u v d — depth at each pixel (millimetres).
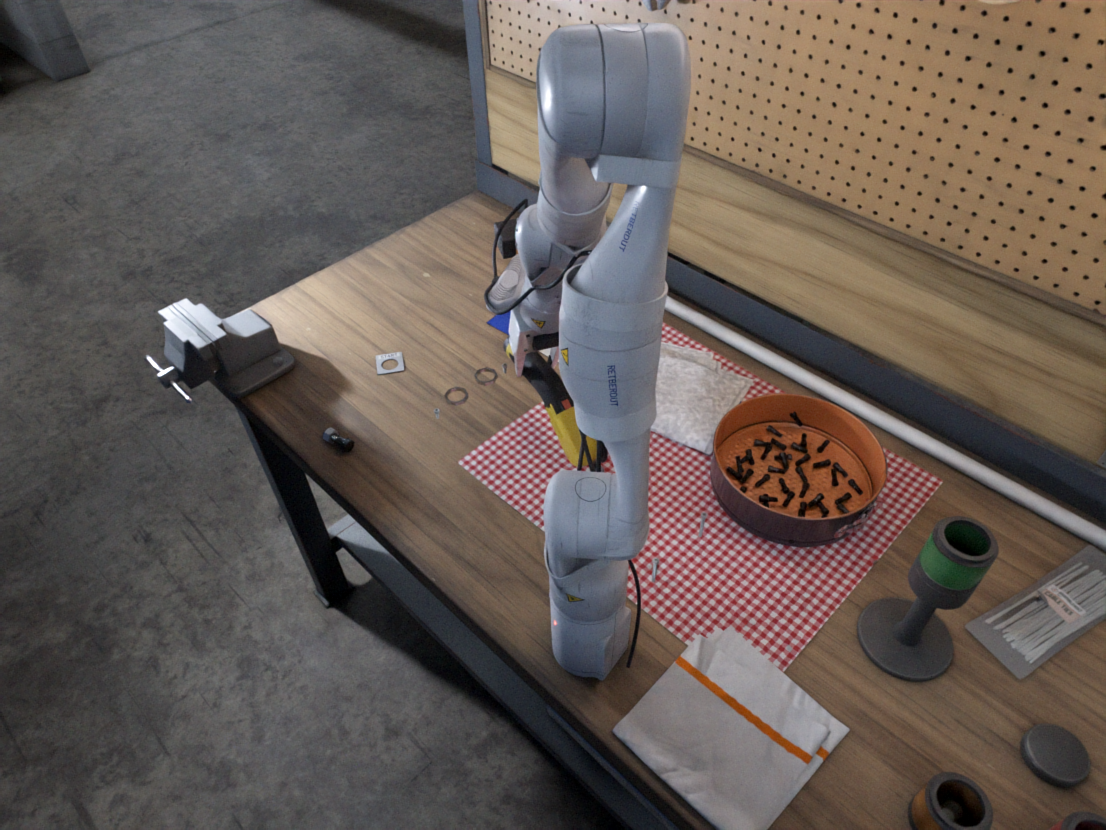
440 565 1135
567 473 822
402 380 1402
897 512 1180
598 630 927
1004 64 915
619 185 1511
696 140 1290
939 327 1188
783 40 1091
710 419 1284
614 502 791
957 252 1077
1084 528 1128
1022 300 1076
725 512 1186
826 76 1075
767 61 1125
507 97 1605
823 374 1389
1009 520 1167
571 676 1015
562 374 715
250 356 1401
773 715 970
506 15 1445
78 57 4433
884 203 1115
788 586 1097
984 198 1013
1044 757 914
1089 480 1139
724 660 1019
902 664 1005
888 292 1218
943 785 887
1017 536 1147
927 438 1248
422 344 1468
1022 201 982
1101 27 833
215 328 1315
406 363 1433
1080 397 1091
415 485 1237
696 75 1223
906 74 999
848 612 1069
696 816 897
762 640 1042
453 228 1732
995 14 895
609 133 565
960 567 859
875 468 1191
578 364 686
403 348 1461
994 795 905
